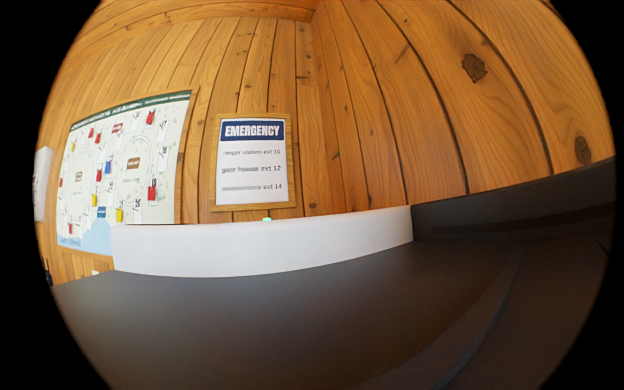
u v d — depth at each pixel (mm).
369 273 90
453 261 75
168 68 521
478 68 149
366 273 91
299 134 728
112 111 356
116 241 62
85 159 262
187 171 531
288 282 88
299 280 91
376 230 144
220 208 543
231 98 640
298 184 687
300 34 866
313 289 76
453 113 216
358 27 414
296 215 662
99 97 297
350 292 69
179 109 529
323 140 764
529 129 103
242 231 107
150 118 453
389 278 77
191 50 580
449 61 193
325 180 732
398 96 330
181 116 531
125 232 69
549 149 80
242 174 601
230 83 647
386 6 276
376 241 142
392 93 345
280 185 647
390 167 383
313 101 786
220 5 575
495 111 146
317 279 90
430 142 272
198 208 529
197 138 563
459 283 50
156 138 475
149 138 460
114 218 344
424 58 239
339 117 610
